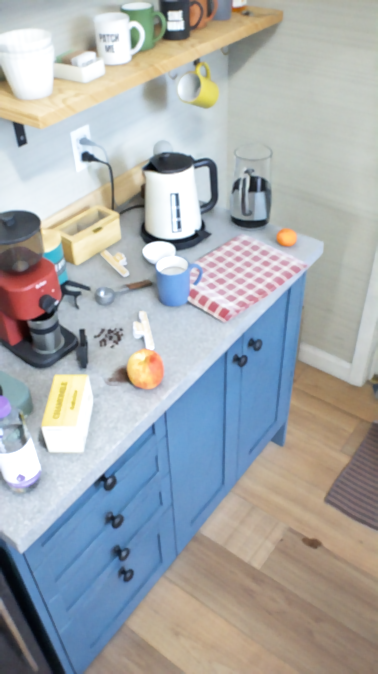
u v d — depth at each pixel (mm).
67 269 1563
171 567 1888
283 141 2043
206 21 1583
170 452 1431
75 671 1476
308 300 2373
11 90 1277
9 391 1158
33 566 1125
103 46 1353
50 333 1261
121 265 1547
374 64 1713
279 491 2085
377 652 1670
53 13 1368
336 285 2246
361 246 2083
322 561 1884
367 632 1713
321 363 2503
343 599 1789
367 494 2054
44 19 1355
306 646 1691
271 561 1890
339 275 2212
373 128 1822
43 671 1355
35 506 1028
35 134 1464
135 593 1613
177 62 1430
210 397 1519
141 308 1429
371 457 2171
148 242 1625
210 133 2081
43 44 1168
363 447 2205
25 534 990
